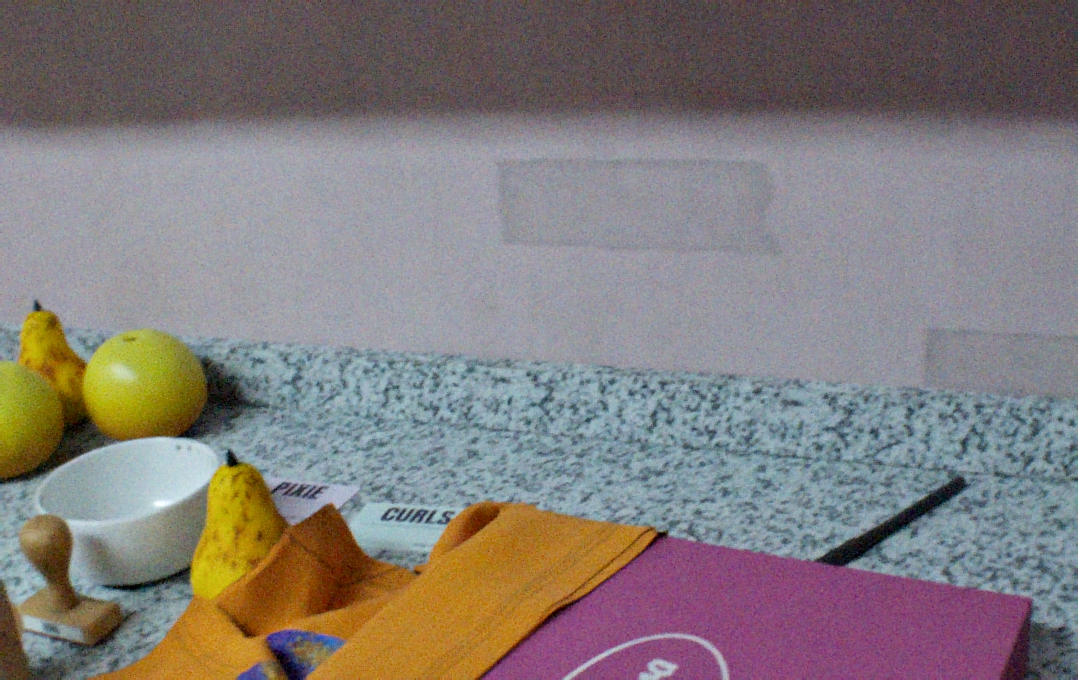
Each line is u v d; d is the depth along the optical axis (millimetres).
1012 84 759
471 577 692
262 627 724
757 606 650
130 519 773
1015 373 824
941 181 798
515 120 898
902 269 829
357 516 869
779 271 864
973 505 802
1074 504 788
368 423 1010
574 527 736
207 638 709
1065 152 761
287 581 724
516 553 711
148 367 974
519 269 941
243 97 979
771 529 803
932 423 839
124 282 1097
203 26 969
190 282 1067
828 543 781
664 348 919
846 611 636
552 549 717
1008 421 817
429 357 986
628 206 889
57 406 979
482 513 787
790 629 628
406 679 617
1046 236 784
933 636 608
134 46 1001
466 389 973
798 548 779
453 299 972
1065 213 774
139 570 789
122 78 1018
